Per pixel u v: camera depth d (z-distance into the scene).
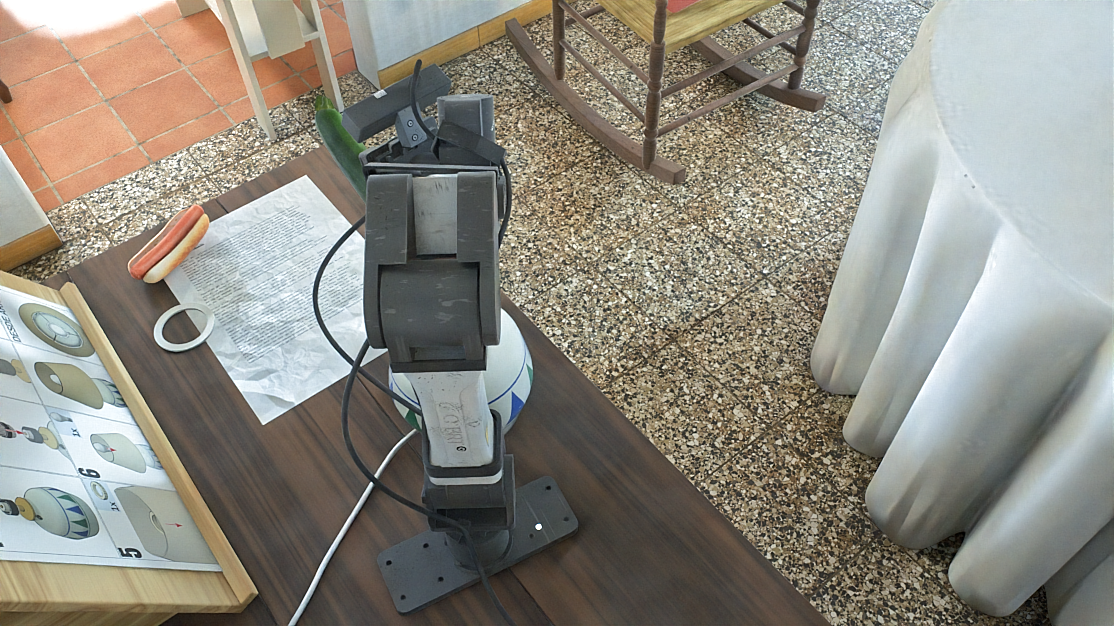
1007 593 1.631
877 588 1.751
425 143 0.995
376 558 0.929
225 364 1.085
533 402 1.041
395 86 0.955
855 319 1.821
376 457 1.002
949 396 1.468
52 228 2.324
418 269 0.627
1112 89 1.477
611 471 0.984
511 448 1.005
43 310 1.065
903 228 1.598
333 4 3.031
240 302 1.145
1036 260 1.267
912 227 1.588
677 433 1.975
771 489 1.887
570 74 2.764
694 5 2.214
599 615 0.887
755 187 2.441
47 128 2.669
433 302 0.616
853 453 1.934
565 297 2.220
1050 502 1.413
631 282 2.245
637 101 2.676
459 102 0.886
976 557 1.640
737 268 2.264
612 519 0.949
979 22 1.599
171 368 1.084
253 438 1.021
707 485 1.896
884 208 1.595
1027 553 1.521
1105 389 1.237
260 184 1.278
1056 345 1.271
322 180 1.280
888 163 1.543
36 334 1.010
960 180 1.376
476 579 0.904
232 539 0.946
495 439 0.811
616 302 2.207
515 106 2.679
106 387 1.028
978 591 1.679
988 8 1.624
